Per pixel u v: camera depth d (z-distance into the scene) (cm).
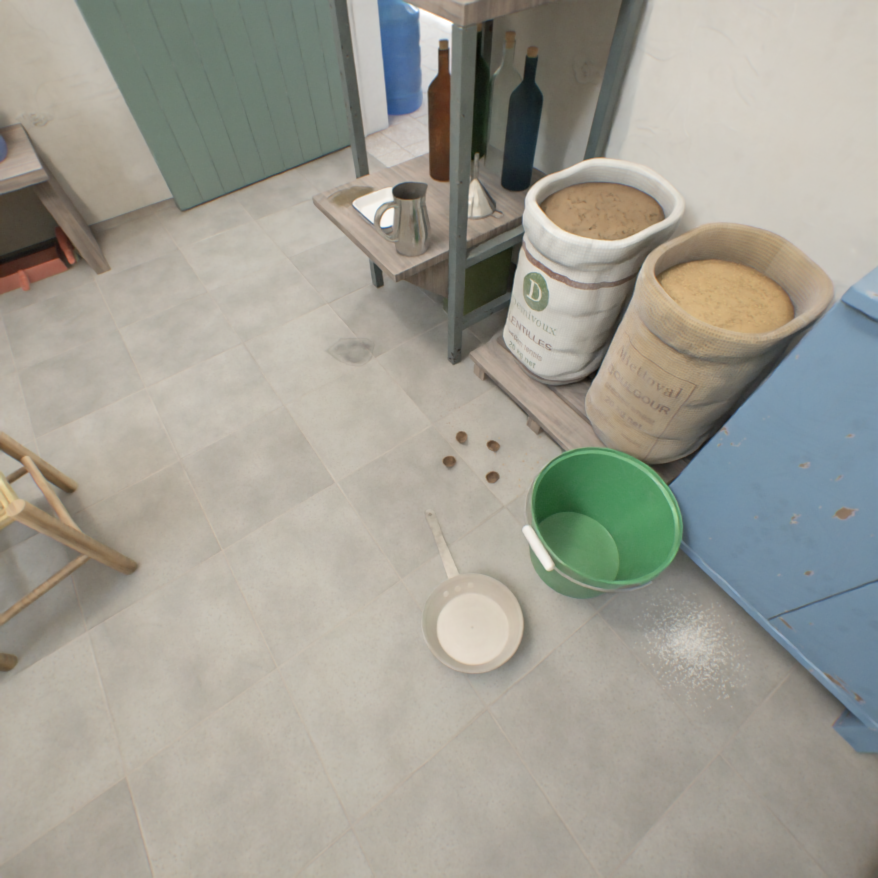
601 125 103.2
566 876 74.3
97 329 146.6
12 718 88.2
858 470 57.1
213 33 152.8
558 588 95.3
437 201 116.4
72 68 147.6
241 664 92.5
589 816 78.4
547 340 106.1
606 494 99.5
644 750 83.3
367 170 123.5
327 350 139.5
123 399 130.7
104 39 137.6
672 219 87.0
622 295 96.3
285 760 83.6
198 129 167.3
